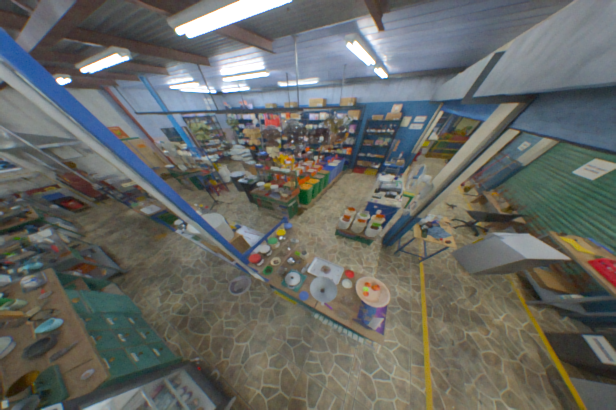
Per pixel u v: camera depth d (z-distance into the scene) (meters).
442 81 3.311
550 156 2.888
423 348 1.566
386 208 2.610
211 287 2.161
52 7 0.397
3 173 3.176
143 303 2.004
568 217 2.243
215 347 1.615
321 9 1.028
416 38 1.510
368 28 1.283
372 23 1.206
